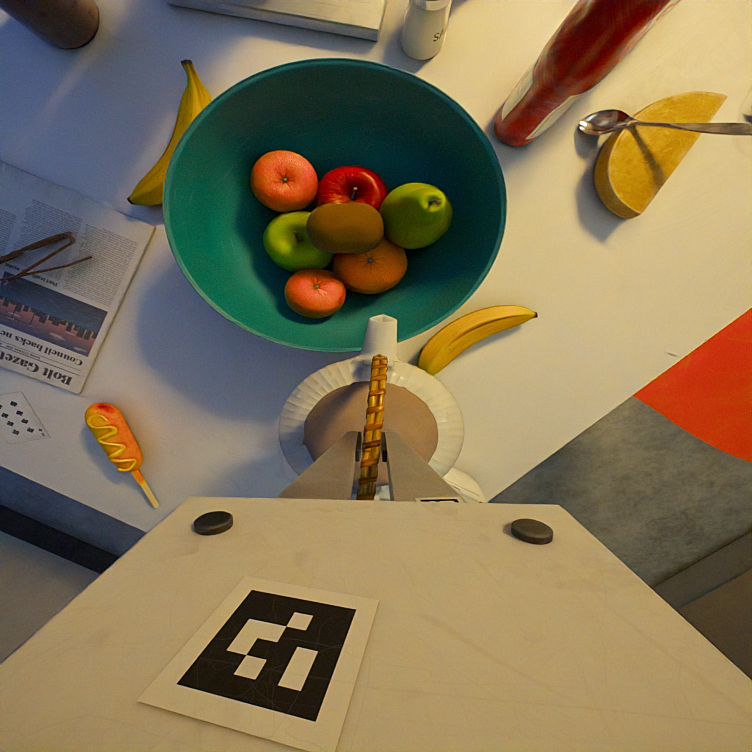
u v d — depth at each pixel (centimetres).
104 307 45.3
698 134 35.5
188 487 54.5
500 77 36.7
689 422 61.5
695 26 34.9
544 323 44.7
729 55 35.6
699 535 141.7
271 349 47.0
